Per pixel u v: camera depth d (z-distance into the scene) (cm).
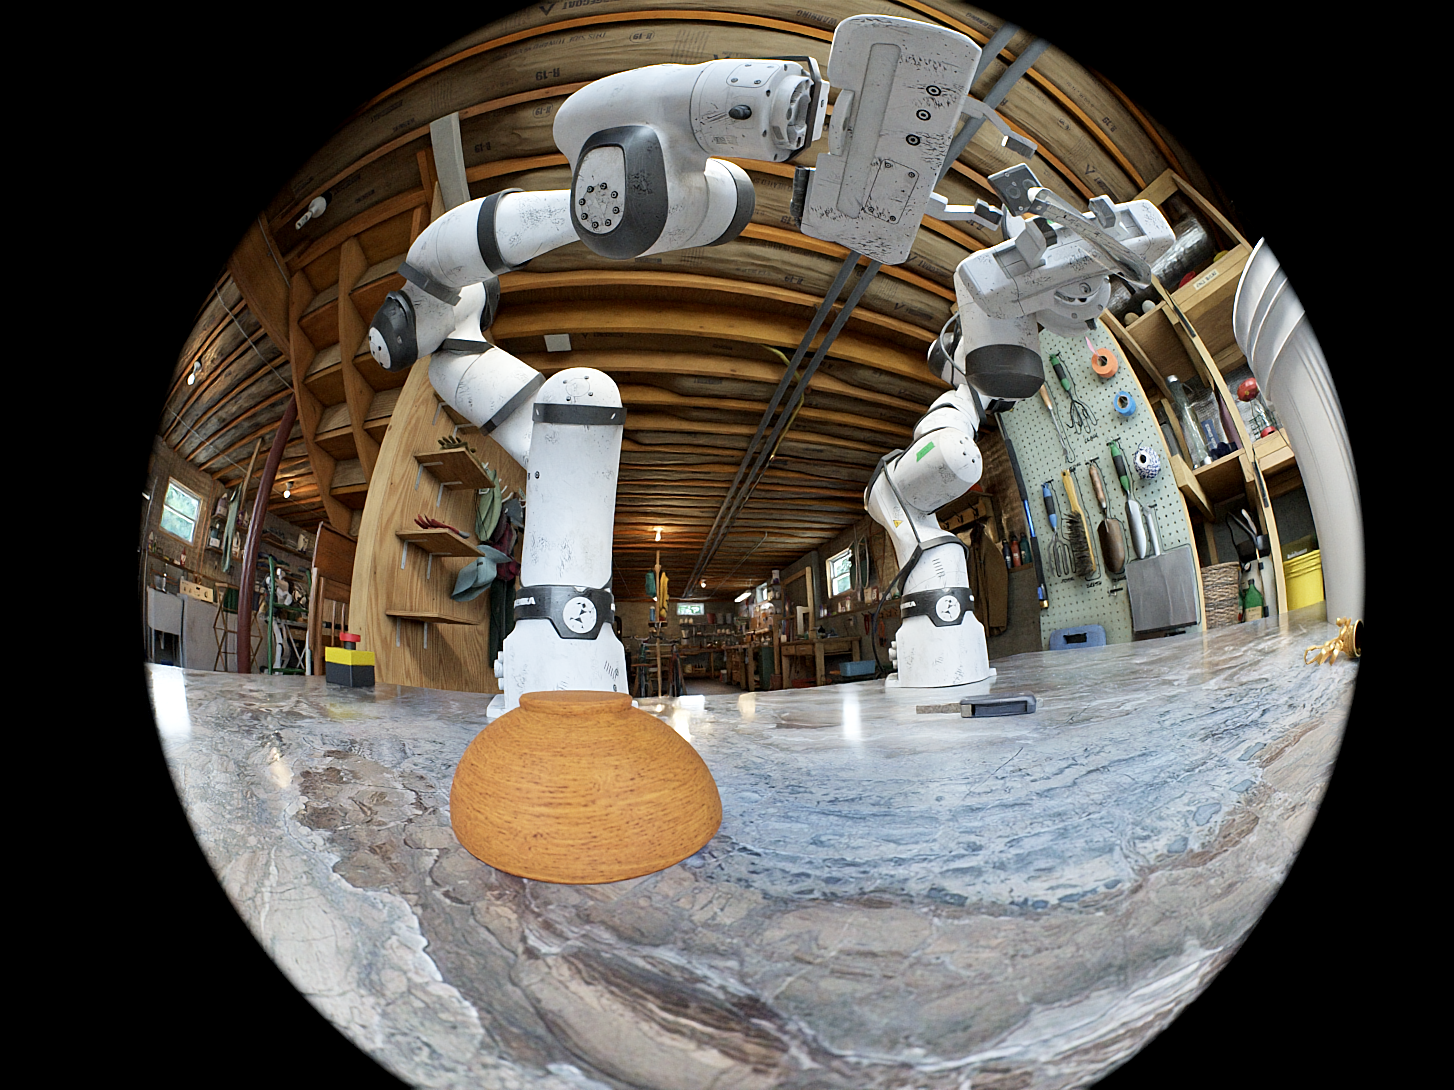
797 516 437.4
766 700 51.1
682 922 6.8
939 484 50.9
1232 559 68.6
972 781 14.2
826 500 401.2
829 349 174.7
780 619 656.1
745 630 992.0
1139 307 70.7
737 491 357.7
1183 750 7.8
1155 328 61.1
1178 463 52.2
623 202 15.0
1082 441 84.8
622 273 120.4
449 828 9.1
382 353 25.6
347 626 94.1
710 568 700.8
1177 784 6.0
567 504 37.2
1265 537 37.6
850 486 360.3
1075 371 81.0
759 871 9.5
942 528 291.2
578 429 34.1
